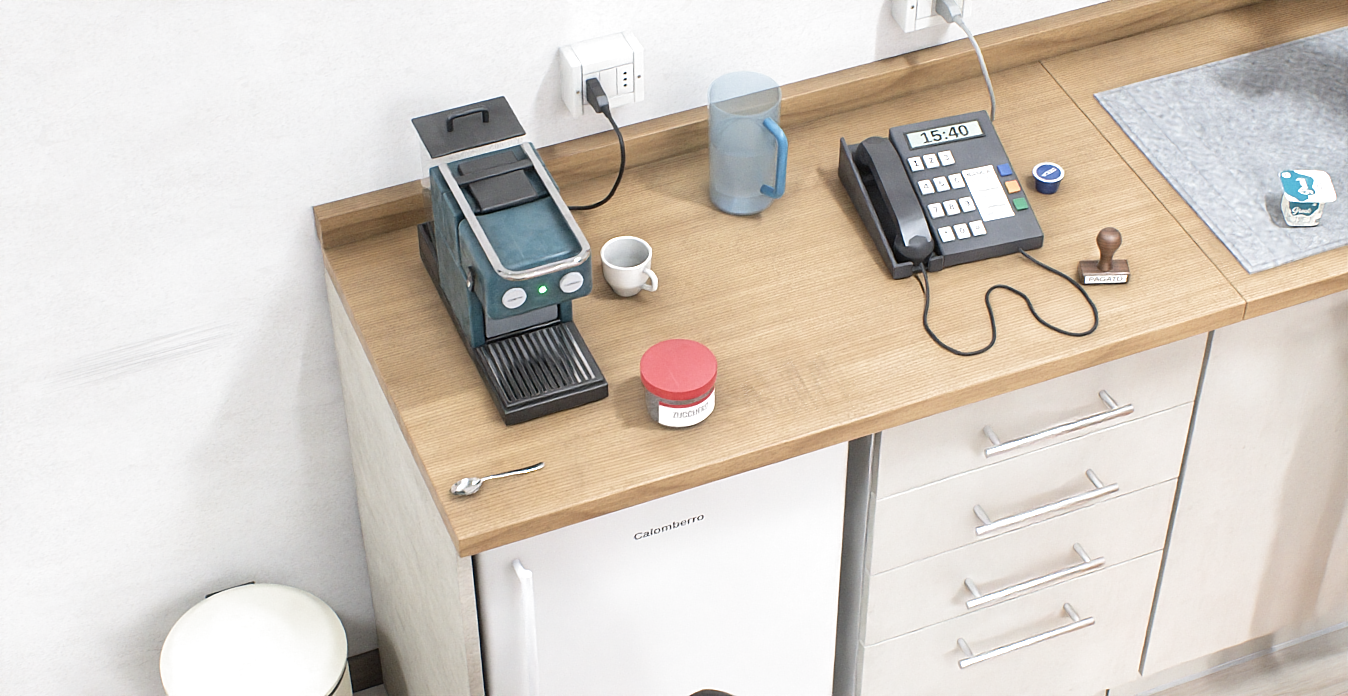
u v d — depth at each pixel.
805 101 3.167
